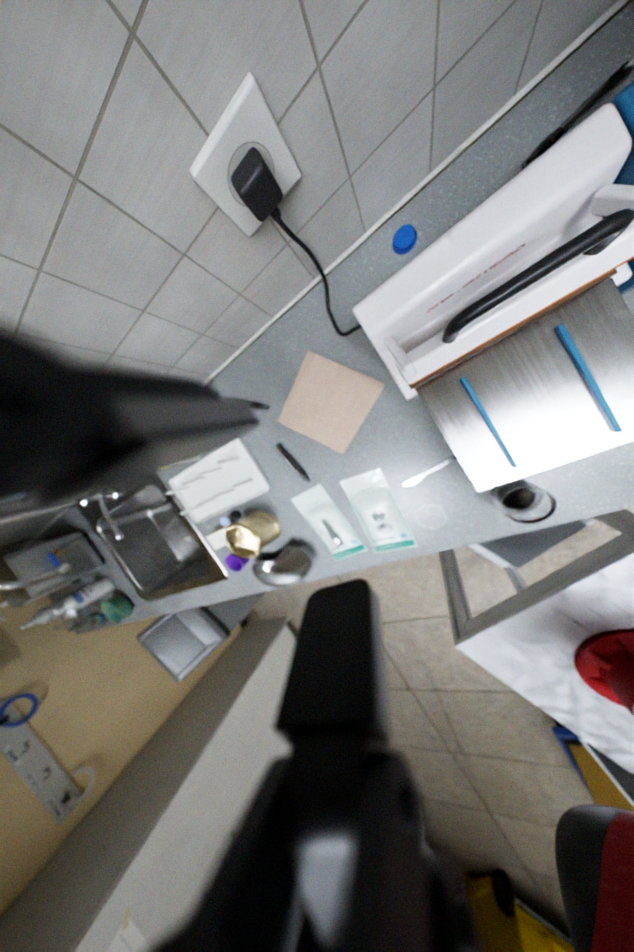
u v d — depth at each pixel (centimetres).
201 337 42.3
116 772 128.0
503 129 29.9
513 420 32.3
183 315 36.3
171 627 126.6
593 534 111.7
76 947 74.5
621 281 26.0
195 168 21.5
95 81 16.0
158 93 17.5
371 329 30.7
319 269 38.2
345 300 41.4
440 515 46.3
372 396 44.0
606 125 20.3
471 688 159.3
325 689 5.0
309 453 52.3
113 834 100.8
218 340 45.0
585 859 23.4
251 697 146.8
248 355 50.6
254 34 17.0
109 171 19.9
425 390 34.9
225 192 23.9
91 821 110.5
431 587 148.3
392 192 33.0
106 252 24.9
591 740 51.5
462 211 33.3
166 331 37.7
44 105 16.0
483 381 32.2
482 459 34.9
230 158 21.8
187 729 135.9
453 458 42.4
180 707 155.8
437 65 22.9
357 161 27.5
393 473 47.1
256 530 53.9
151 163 20.5
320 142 24.4
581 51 26.4
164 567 104.7
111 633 150.7
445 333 23.4
